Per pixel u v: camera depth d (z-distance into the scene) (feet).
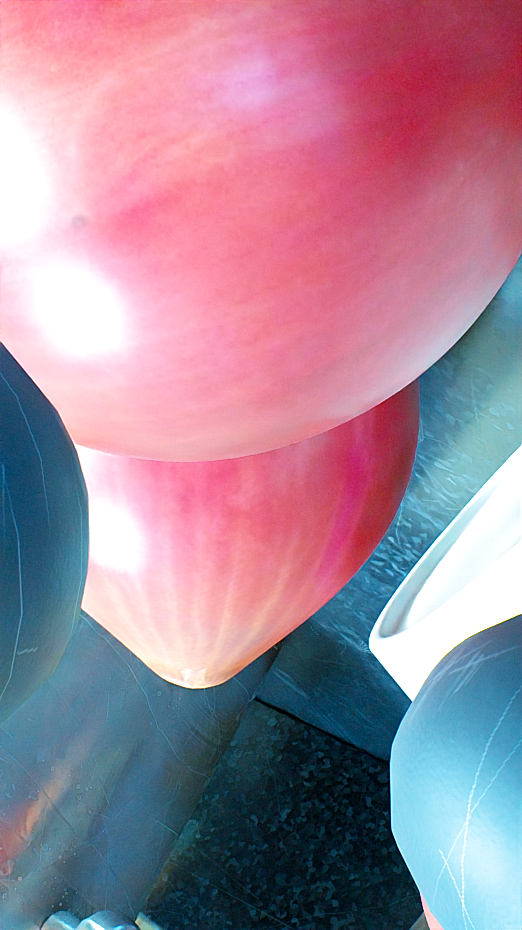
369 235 0.490
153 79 0.467
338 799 1.802
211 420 0.529
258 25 0.468
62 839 1.338
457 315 0.539
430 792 0.273
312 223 0.481
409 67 0.482
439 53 0.487
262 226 0.478
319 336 0.505
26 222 0.487
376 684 1.556
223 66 0.467
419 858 0.278
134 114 0.469
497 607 0.491
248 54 0.467
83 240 0.483
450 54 0.489
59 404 0.536
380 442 0.744
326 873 1.751
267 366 0.508
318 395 0.529
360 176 0.481
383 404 0.743
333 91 0.473
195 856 1.841
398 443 0.758
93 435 0.552
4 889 1.303
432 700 0.283
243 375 0.510
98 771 1.361
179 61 0.467
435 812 0.272
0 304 0.509
